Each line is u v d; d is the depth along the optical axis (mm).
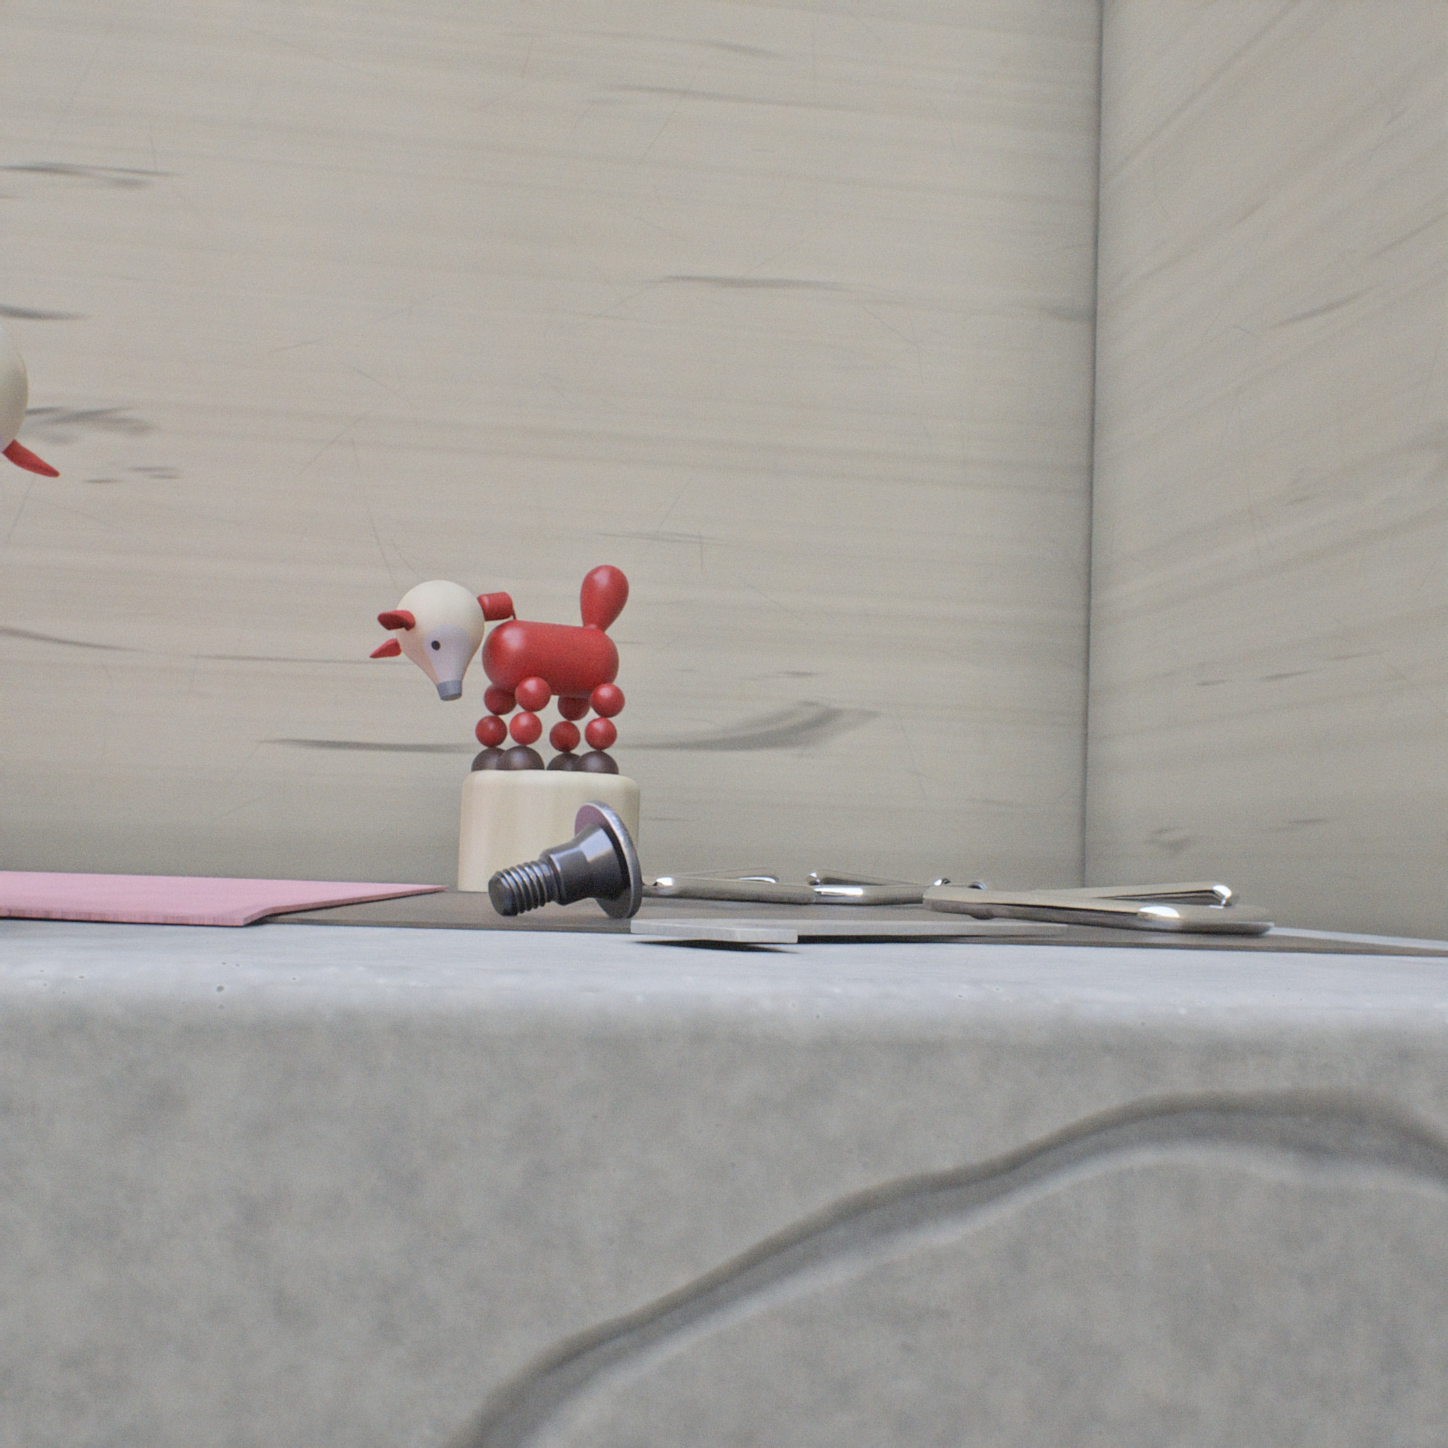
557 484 620
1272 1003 196
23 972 176
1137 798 591
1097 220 656
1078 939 301
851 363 639
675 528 626
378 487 611
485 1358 178
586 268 626
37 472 272
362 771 605
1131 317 614
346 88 617
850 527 635
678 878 426
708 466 629
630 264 629
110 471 598
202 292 606
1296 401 496
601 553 621
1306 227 495
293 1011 178
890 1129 186
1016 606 643
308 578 606
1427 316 434
